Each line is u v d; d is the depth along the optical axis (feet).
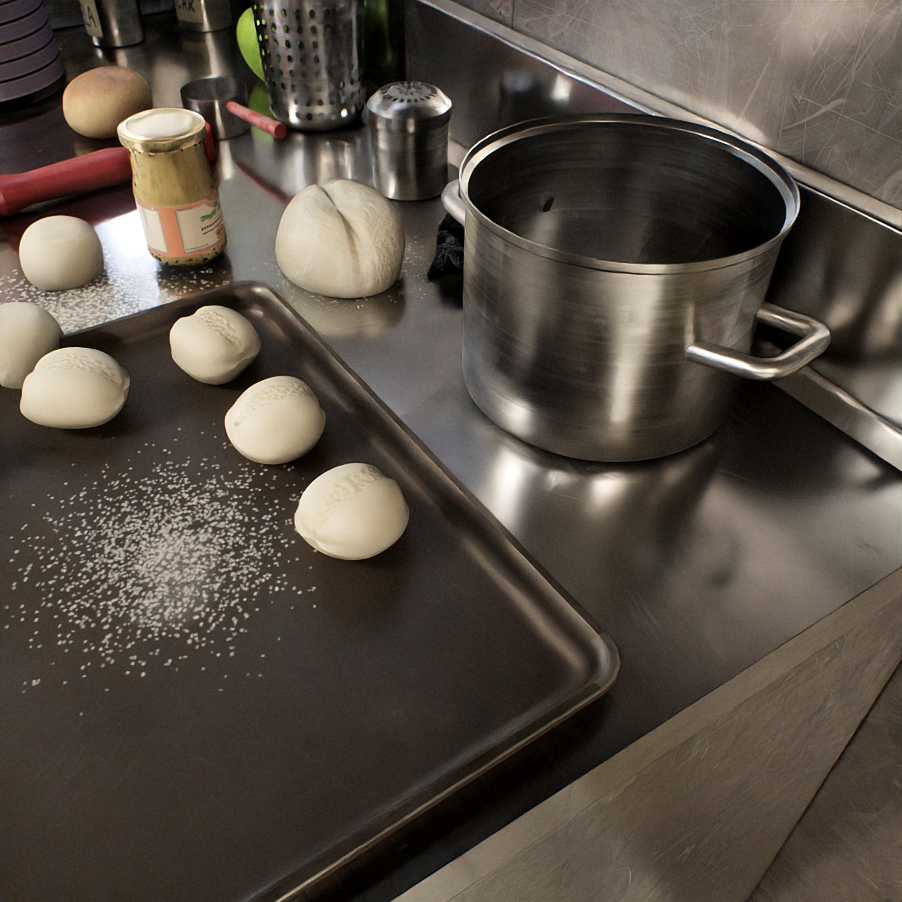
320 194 2.123
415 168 2.426
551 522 1.573
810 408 1.818
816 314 1.770
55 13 3.559
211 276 2.188
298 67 2.682
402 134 2.359
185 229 2.109
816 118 1.686
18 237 2.325
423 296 2.127
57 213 2.426
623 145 1.839
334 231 2.053
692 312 1.447
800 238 1.736
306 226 2.067
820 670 1.623
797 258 1.760
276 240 2.196
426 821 1.166
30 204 2.413
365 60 3.033
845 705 1.943
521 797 1.192
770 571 1.492
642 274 1.371
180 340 1.780
